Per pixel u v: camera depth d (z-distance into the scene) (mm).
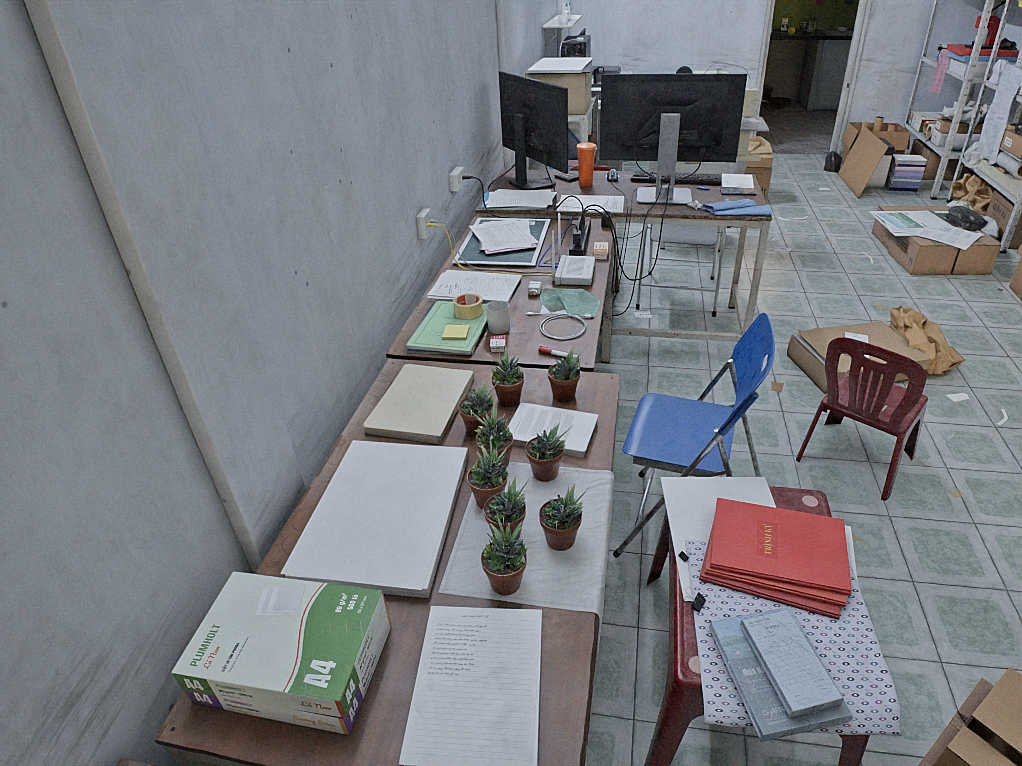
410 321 2188
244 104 1298
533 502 1466
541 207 2923
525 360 1954
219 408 1232
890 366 2105
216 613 1128
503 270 2474
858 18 5364
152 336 1095
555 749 1014
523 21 4012
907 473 2505
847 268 4010
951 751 1312
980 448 2597
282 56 1418
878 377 2165
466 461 1585
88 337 960
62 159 888
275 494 1455
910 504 2371
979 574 2094
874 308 3583
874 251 4201
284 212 1482
